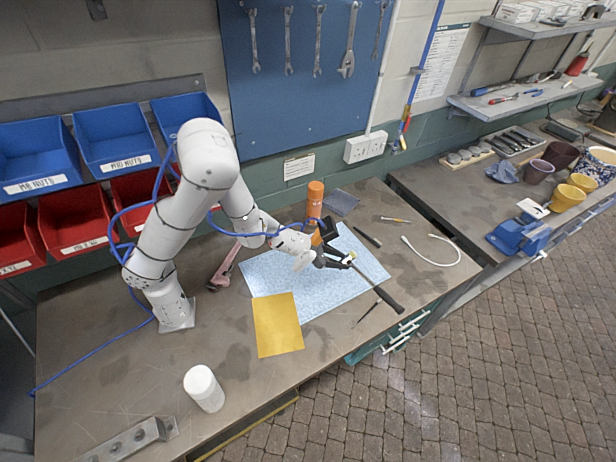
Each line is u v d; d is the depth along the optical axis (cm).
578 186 144.0
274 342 93.6
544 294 218.9
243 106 91.1
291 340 94.5
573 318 206.6
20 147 69.9
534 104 142.8
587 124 210.9
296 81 94.6
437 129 159.2
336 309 102.8
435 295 108.8
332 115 111.6
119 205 84.4
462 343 189.9
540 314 207.3
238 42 78.4
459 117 162.2
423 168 164.1
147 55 73.0
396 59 113.1
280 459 144.9
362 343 95.2
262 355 90.8
